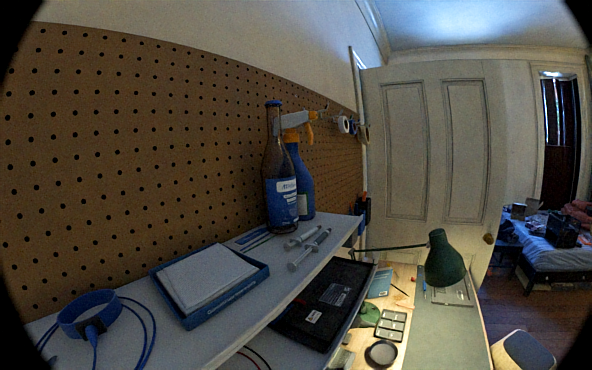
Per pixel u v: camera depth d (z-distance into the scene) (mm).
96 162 133
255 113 349
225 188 299
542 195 1626
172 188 221
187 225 239
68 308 73
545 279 756
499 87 614
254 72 336
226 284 166
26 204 64
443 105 826
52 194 89
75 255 105
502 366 243
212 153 276
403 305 660
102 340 71
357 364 435
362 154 1023
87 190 124
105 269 133
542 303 696
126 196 165
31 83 56
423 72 842
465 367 292
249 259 219
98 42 106
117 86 142
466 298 569
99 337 72
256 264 213
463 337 405
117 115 149
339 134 713
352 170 854
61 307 76
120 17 126
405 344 472
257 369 186
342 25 862
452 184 877
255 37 351
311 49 565
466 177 824
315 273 207
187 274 177
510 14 867
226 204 301
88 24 94
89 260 118
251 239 303
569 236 652
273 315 142
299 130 480
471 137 774
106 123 138
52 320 58
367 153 1125
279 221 304
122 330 89
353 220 362
